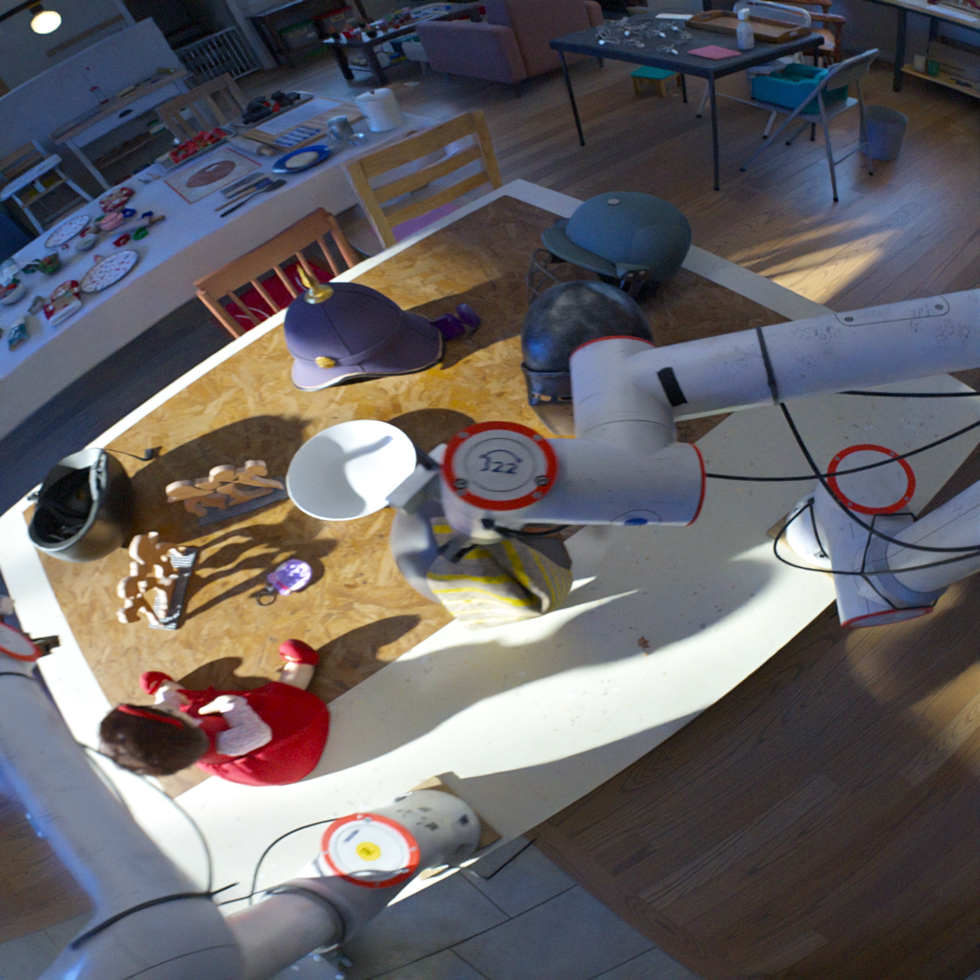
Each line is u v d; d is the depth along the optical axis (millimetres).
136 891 275
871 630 1431
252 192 1828
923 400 985
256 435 1261
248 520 1150
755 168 2528
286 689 896
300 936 452
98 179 3333
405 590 1009
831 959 931
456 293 1363
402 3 5111
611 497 466
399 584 1017
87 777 375
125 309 1757
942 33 2505
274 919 457
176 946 245
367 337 1138
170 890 288
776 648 832
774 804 1248
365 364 1186
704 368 489
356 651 967
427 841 624
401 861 583
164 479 1255
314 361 1172
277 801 846
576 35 2263
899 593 608
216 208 1812
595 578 955
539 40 3009
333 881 580
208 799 862
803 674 1418
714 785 1314
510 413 1155
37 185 3062
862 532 693
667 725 808
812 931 1004
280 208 1828
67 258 1947
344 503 1112
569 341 919
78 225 2104
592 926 1153
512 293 1326
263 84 4724
